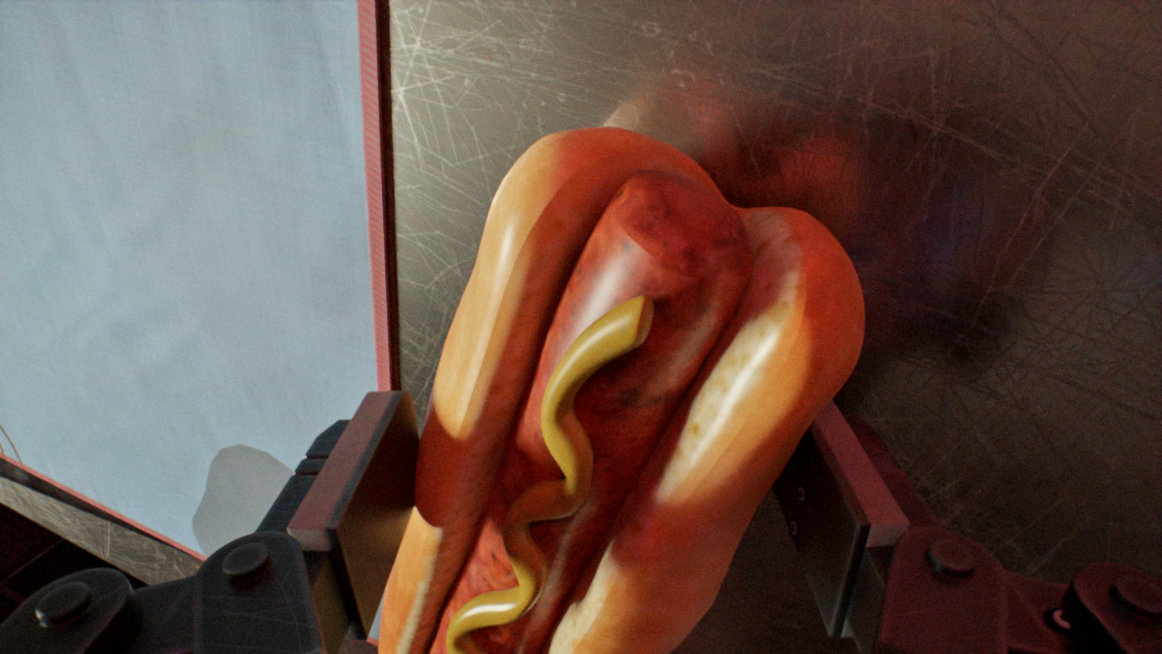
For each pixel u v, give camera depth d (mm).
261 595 70
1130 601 65
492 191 125
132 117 148
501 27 109
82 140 158
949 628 65
